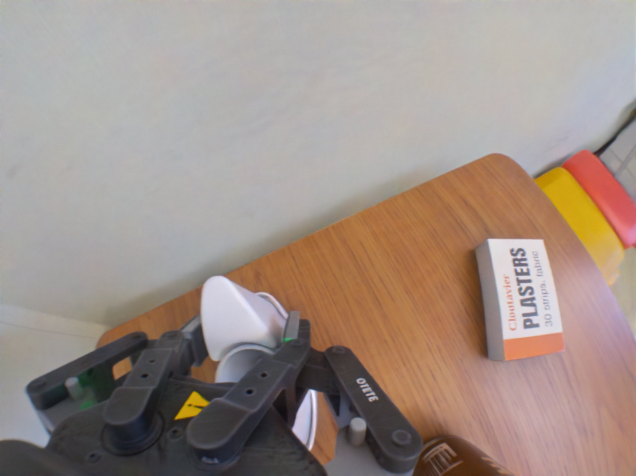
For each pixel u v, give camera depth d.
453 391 0.145
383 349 0.167
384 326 0.173
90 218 0.122
